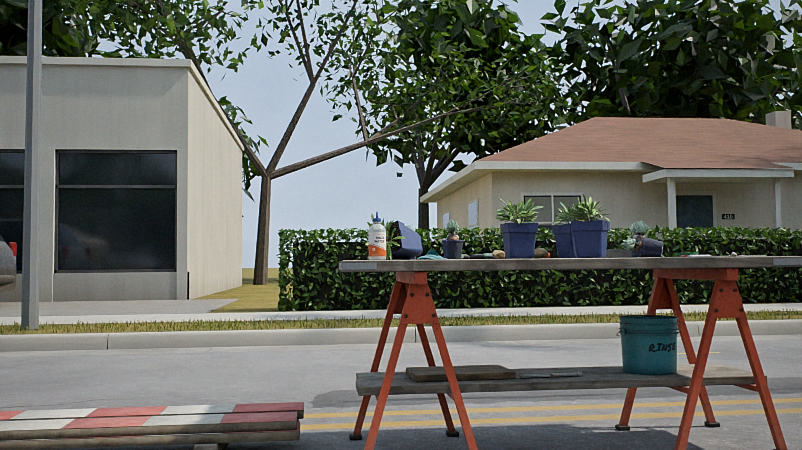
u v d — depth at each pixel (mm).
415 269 2867
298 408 3286
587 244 3059
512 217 3144
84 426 2957
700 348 3049
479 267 2895
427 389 2993
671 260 2980
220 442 2981
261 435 2999
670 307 3633
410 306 2910
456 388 2916
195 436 2972
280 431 3008
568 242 3296
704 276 3188
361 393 2964
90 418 3114
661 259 2976
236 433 2990
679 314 3604
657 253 3103
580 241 3072
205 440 2975
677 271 3427
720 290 3045
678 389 3139
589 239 3055
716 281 3074
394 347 2899
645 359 3205
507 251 3182
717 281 3066
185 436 2968
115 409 3308
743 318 3059
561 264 2931
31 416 3170
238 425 3002
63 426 2963
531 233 3148
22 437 2905
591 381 3068
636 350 3227
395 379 3146
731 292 3055
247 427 3006
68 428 2926
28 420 3087
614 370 3343
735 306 3054
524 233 3143
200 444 2965
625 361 3283
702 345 3040
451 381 2915
